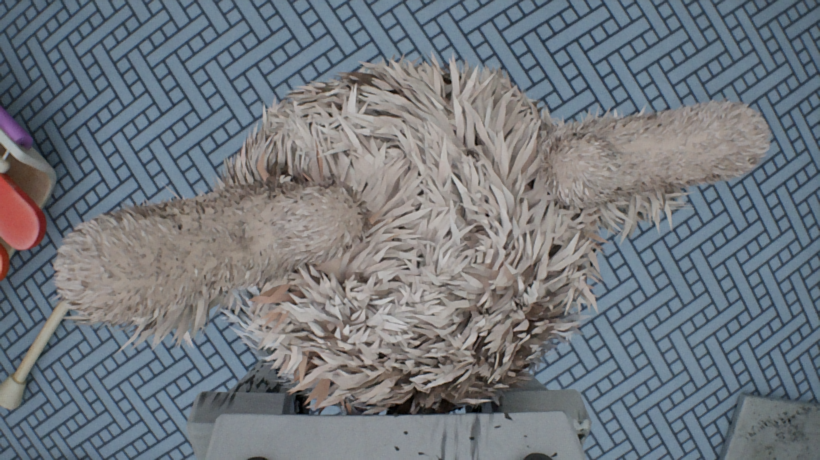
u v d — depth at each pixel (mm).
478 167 85
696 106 82
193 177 383
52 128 379
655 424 401
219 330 394
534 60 374
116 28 371
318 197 70
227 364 396
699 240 386
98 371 398
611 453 403
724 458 395
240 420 91
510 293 88
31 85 375
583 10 370
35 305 393
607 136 85
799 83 373
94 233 56
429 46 373
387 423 93
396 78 95
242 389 120
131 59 374
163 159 381
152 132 379
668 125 81
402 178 84
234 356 396
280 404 111
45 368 398
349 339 85
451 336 85
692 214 384
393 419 94
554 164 78
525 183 88
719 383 397
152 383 398
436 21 371
